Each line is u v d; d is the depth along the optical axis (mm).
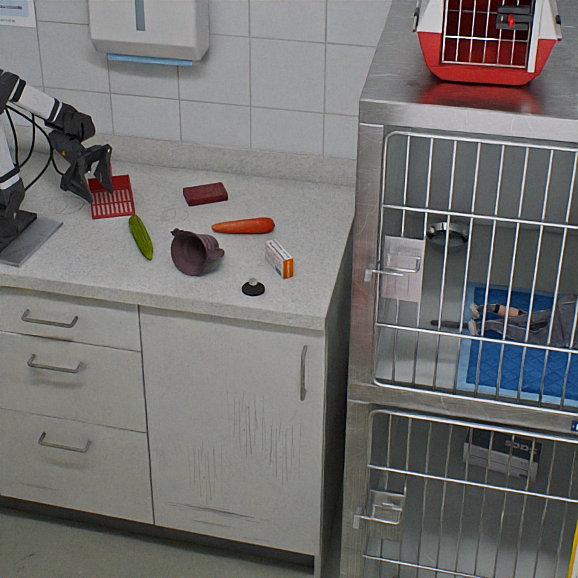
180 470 2705
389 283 2088
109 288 2465
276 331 2424
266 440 2584
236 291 2440
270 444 2586
